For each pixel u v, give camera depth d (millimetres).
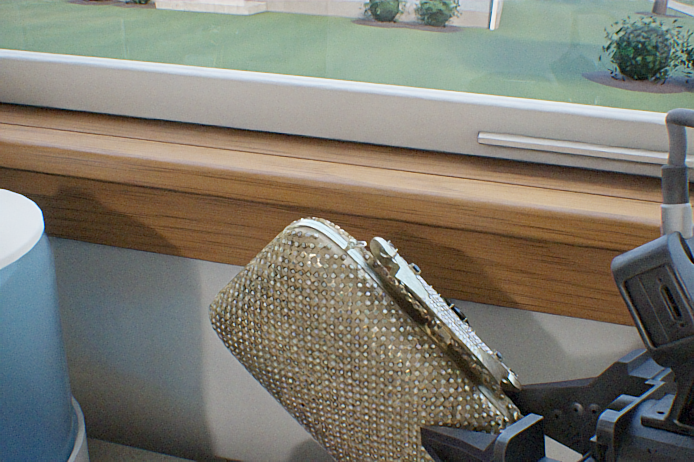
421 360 338
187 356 584
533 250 462
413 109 505
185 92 541
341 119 520
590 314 470
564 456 535
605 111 486
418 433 347
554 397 357
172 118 552
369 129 518
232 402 592
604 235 416
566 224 419
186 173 466
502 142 483
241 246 514
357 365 342
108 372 612
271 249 350
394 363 338
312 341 349
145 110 555
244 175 458
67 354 615
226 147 503
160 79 542
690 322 245
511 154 501
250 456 611
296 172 457
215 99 538
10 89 577
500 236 464
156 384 604
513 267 470
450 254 477
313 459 595
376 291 337
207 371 585
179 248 527
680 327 248
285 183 452
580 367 503
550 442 533
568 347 499
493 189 446
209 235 516
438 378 338
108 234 537
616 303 463
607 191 457
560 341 499
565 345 499
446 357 345
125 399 619
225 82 530
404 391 342
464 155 517
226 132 541
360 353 341
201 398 598
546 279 468
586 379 356
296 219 494
